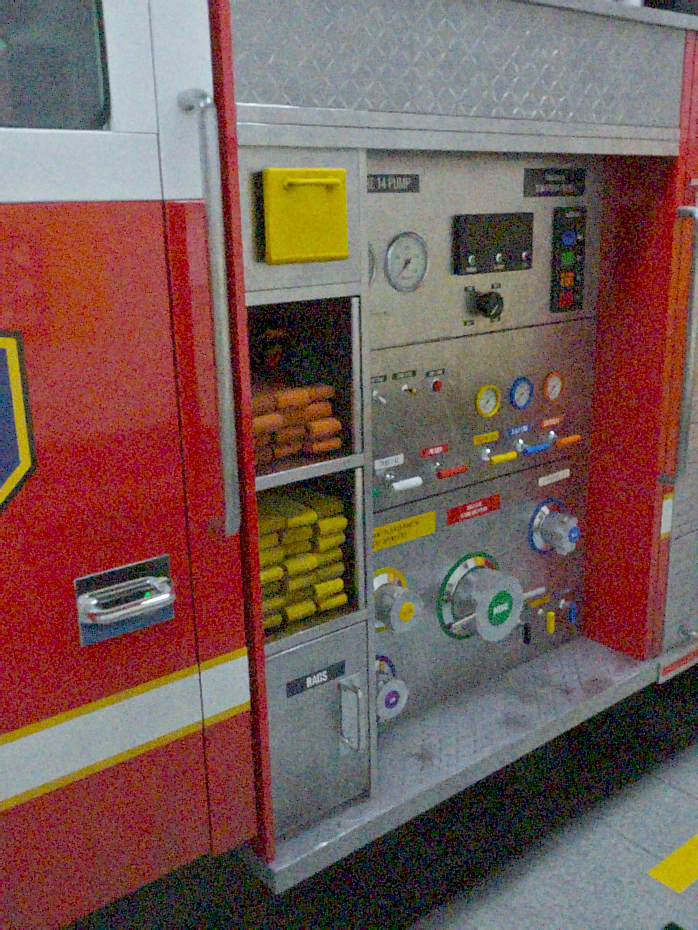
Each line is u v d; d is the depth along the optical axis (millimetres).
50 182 1322
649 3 2485
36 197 1313
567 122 1985
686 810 2766
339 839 1939
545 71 1917
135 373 1463
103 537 1485
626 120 2115
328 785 1965
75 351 1394
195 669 1649
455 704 2436
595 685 2513
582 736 3162
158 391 1495
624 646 2677
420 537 2269
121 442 1472
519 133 1900
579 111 2008
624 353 2491
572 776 2944
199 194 1472
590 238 2455
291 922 2371
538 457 2499
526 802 2822
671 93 2201
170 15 1385
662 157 2297
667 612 2654
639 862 2554
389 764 2181
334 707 1931
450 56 1748
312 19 1544
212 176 1400
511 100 1872
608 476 2609
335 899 2446
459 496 2329
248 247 1583
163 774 1651
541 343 2413
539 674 2579
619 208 2419
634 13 2034
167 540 1561
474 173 2143
